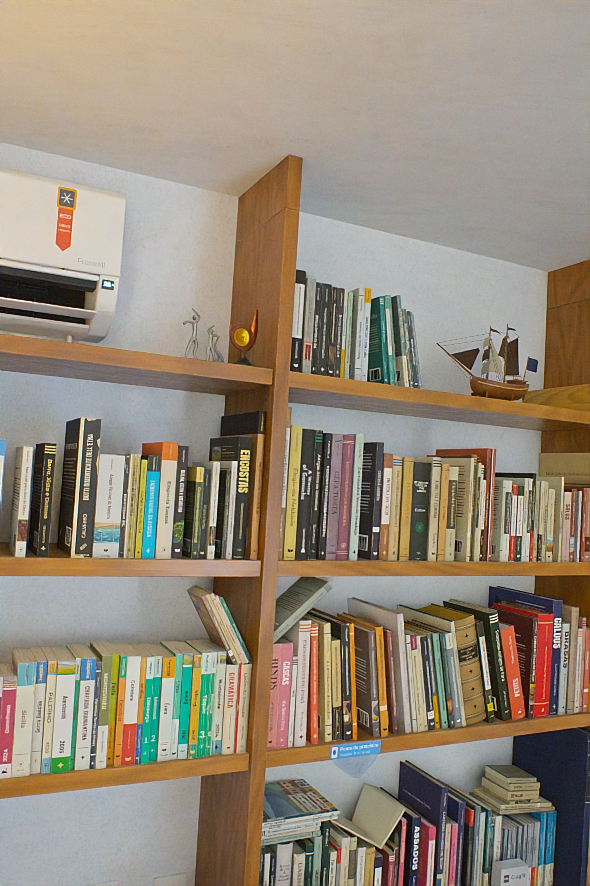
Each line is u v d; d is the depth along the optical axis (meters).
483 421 2.135
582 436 2.181
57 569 1.402
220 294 1.870
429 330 2.152
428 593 2.133
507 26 1.127
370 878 1.790
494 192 1.764
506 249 2.172
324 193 1.838
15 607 1.642
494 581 2.241
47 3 1.136
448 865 1.904
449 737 1.797
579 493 2.022
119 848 1.731
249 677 1.583
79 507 1.433
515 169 1.631
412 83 1.308
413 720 1.765
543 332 2.348
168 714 1.504
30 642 1.654
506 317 2.281
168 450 1.513
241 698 1.573
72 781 1.406
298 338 1.652
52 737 1.407
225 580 1.769
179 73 1.321
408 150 1.573
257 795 1.560
